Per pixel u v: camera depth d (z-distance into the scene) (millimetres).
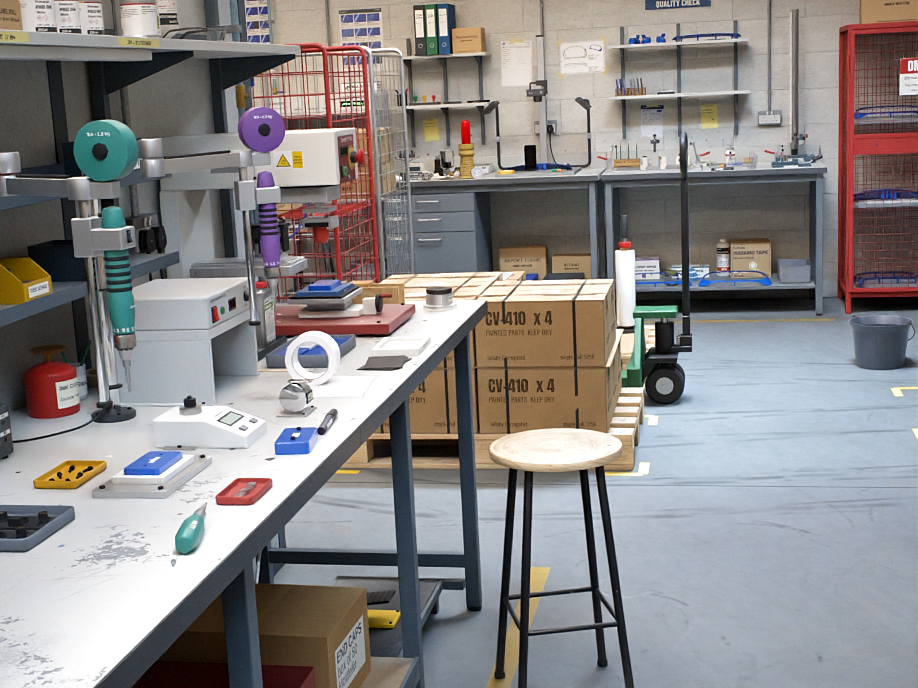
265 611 2935
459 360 3783
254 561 4114
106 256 1903
